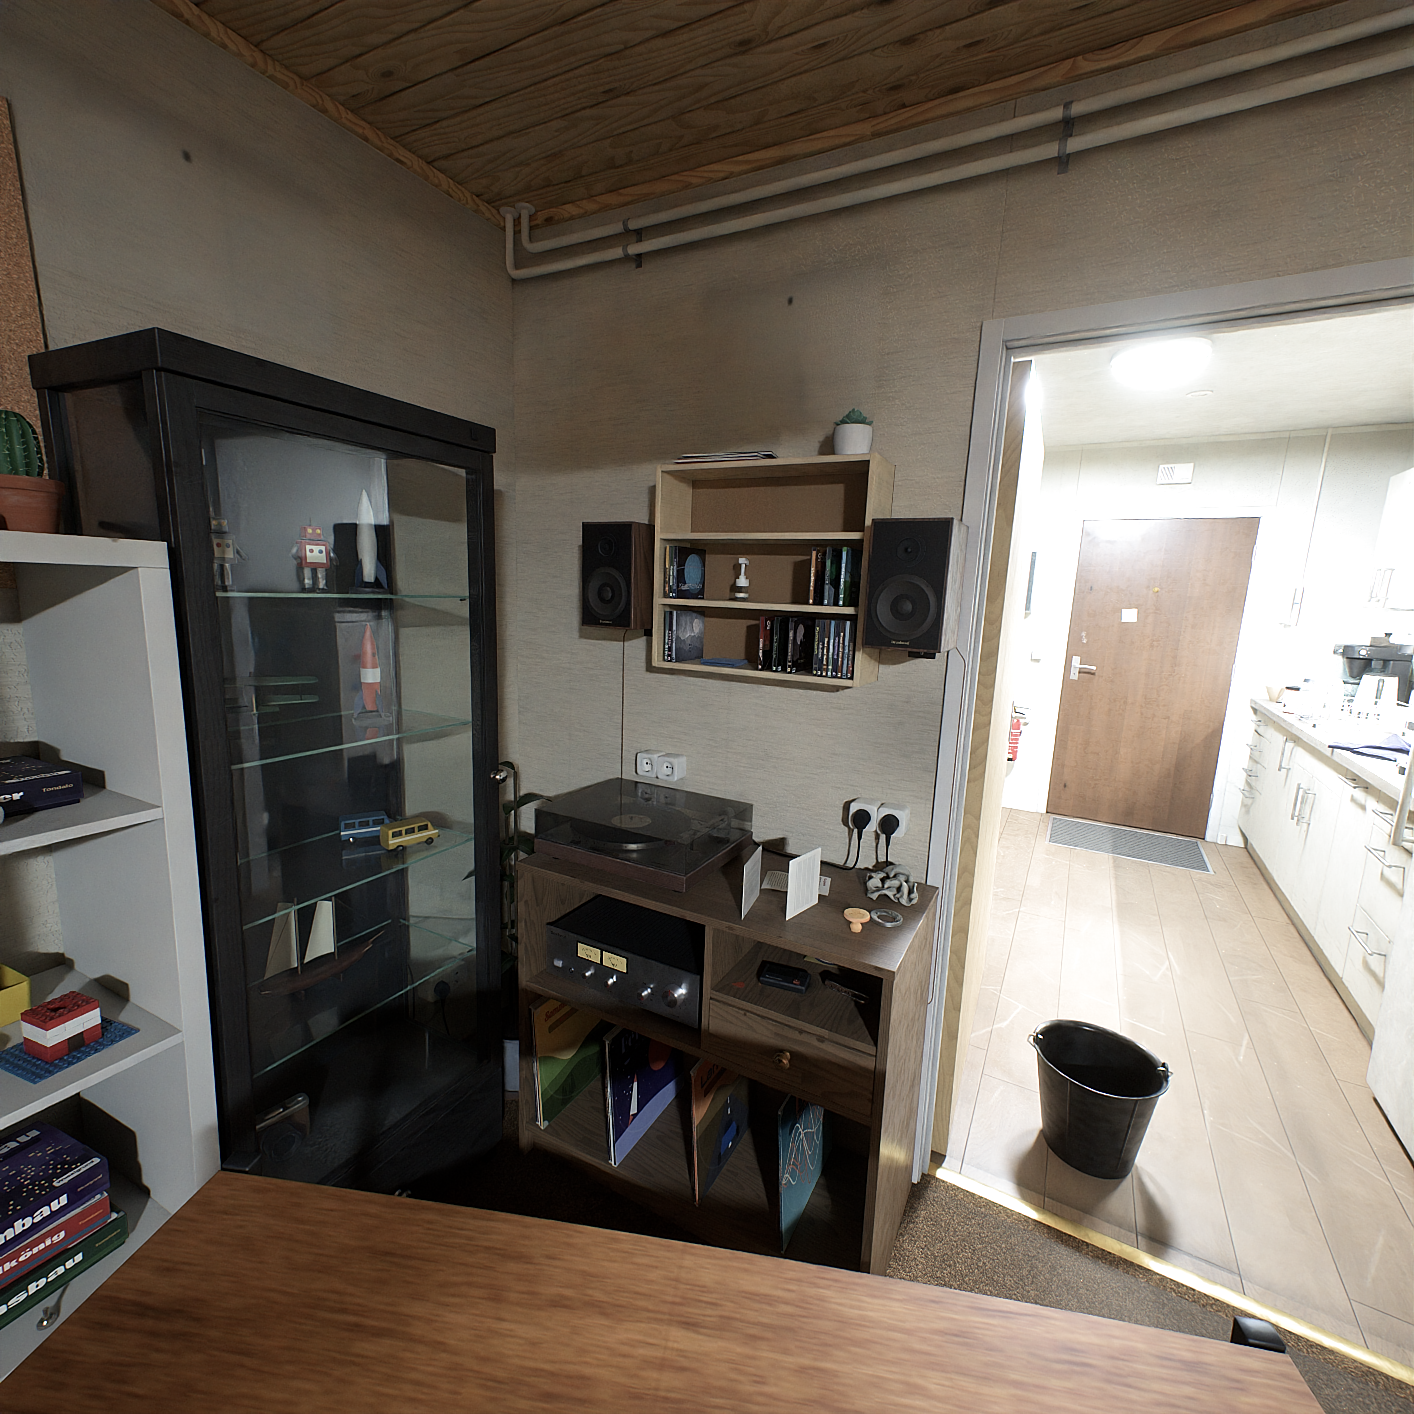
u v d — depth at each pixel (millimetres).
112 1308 598
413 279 1703
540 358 1957
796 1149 1498
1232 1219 1696
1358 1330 1463
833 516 1619
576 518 1973
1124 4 1179
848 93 1392
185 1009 1071
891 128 1443
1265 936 3133
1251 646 4121
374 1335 579
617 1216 1622
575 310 1882
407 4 1232
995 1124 1948
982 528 1477
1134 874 3769
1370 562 3838
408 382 1720
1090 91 1299
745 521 1725
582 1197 1667
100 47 1176
